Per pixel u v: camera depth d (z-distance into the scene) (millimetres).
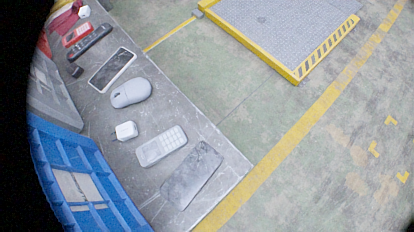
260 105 1325
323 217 1041
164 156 397
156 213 361
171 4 1747
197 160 395
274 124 1270
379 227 1000
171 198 365
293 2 1692
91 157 369
